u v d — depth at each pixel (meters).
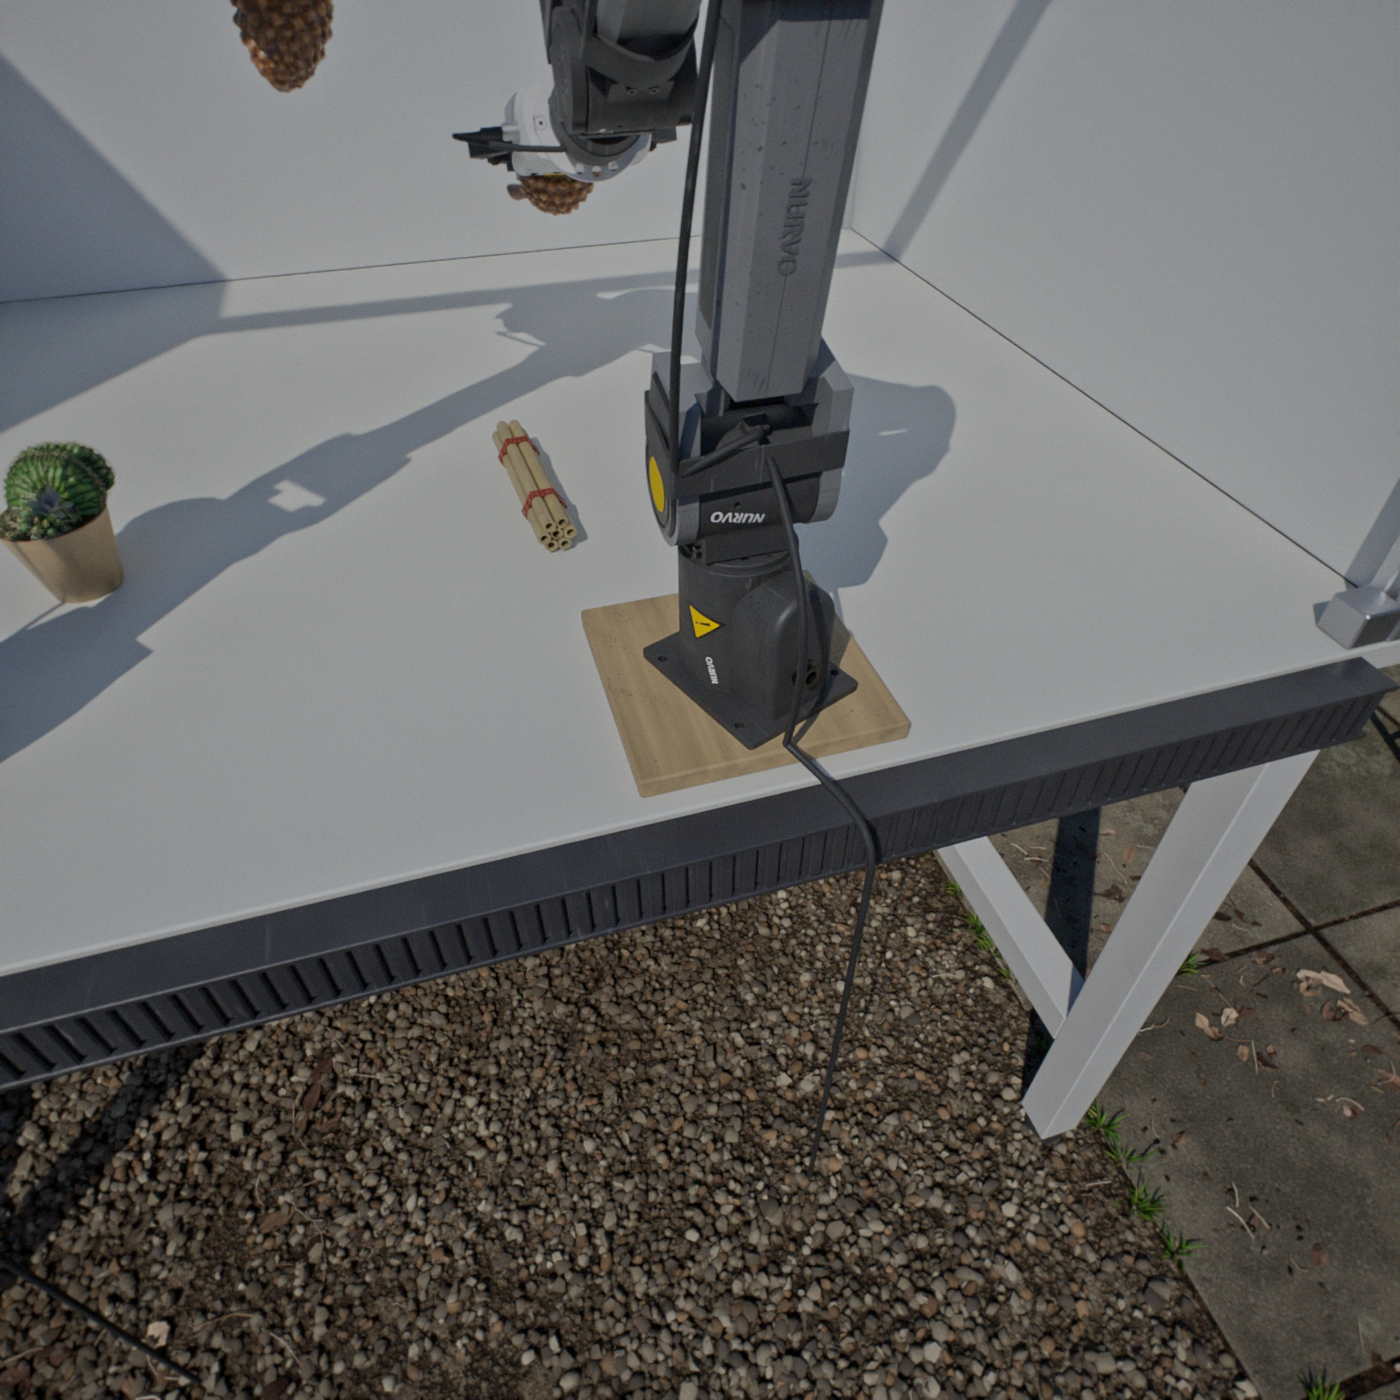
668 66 0.465
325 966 0.427
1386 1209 1.044
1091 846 1.428
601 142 0.575
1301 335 0.618
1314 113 0.579
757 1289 0.984
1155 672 0.552
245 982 0.414
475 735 0.512
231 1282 0.996
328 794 0.480
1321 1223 1.034
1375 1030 1.203
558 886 0.441
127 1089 1.142
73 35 0.887
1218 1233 1.027
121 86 0.922
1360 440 0.593
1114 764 0.511
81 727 0.517
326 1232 1.033
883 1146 1.103
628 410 0.811
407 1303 0.978
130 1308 0.971
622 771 0.492
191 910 0.427
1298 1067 1.167
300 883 0.438
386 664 0.557
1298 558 0.641
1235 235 0.652
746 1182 1.069
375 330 0.948
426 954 0.439
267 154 0.994
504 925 0.442
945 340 0.929
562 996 1.243
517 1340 0.948
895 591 0.612
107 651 0.566
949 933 1.322
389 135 1.016
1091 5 0.737
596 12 0.450
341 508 0.690
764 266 0.344
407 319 0.971
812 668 0.478
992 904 1.086
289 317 0.976
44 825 0.465
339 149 1.010
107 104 0.928
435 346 0.917
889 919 1.328
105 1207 1.042
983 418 0.800
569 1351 0.949
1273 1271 0.999
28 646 0.570
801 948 1.299
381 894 0.437
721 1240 1.026
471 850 0.453
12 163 0.936
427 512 0.686
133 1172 1.079
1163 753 0.519
